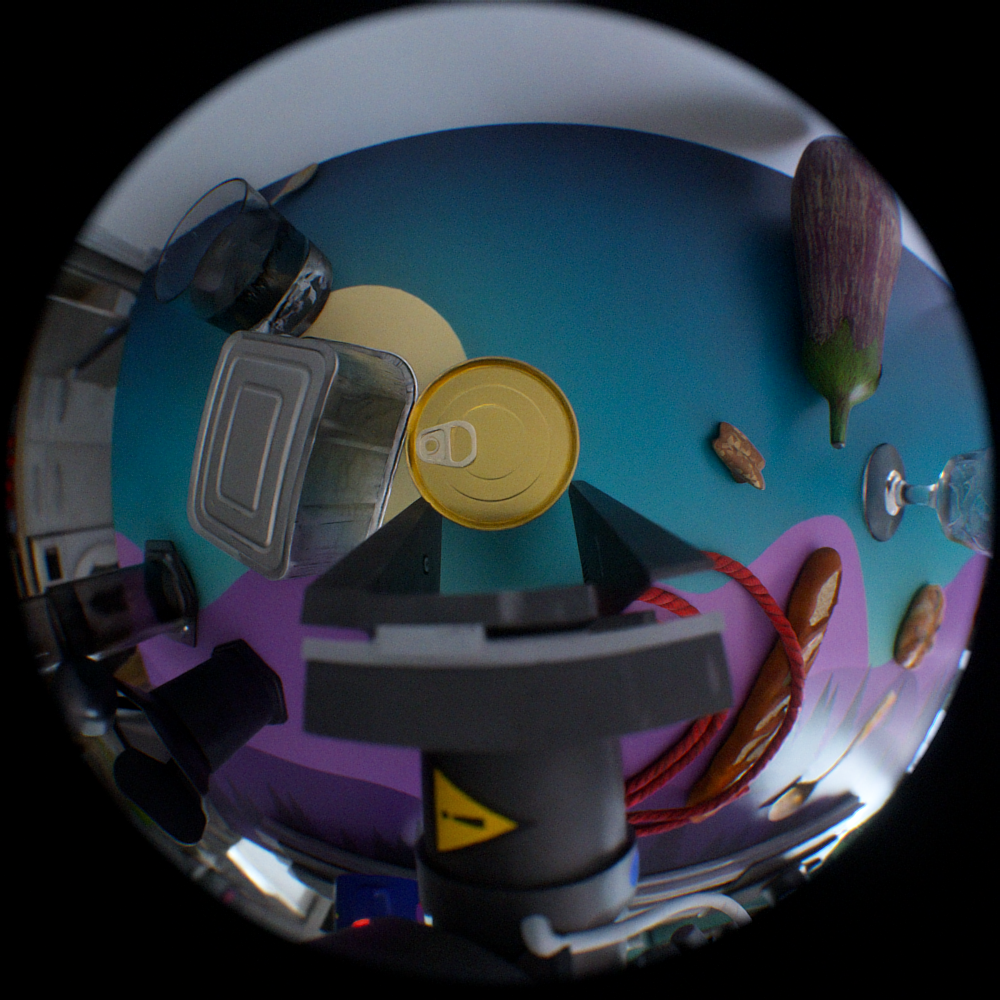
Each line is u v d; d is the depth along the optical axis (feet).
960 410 0.424
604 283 0.566
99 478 2.775
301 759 0.705
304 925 1.123
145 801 0.189
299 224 0.619
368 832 0.709
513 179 0.565
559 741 0.175
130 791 0.177
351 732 0.181
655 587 0.570
